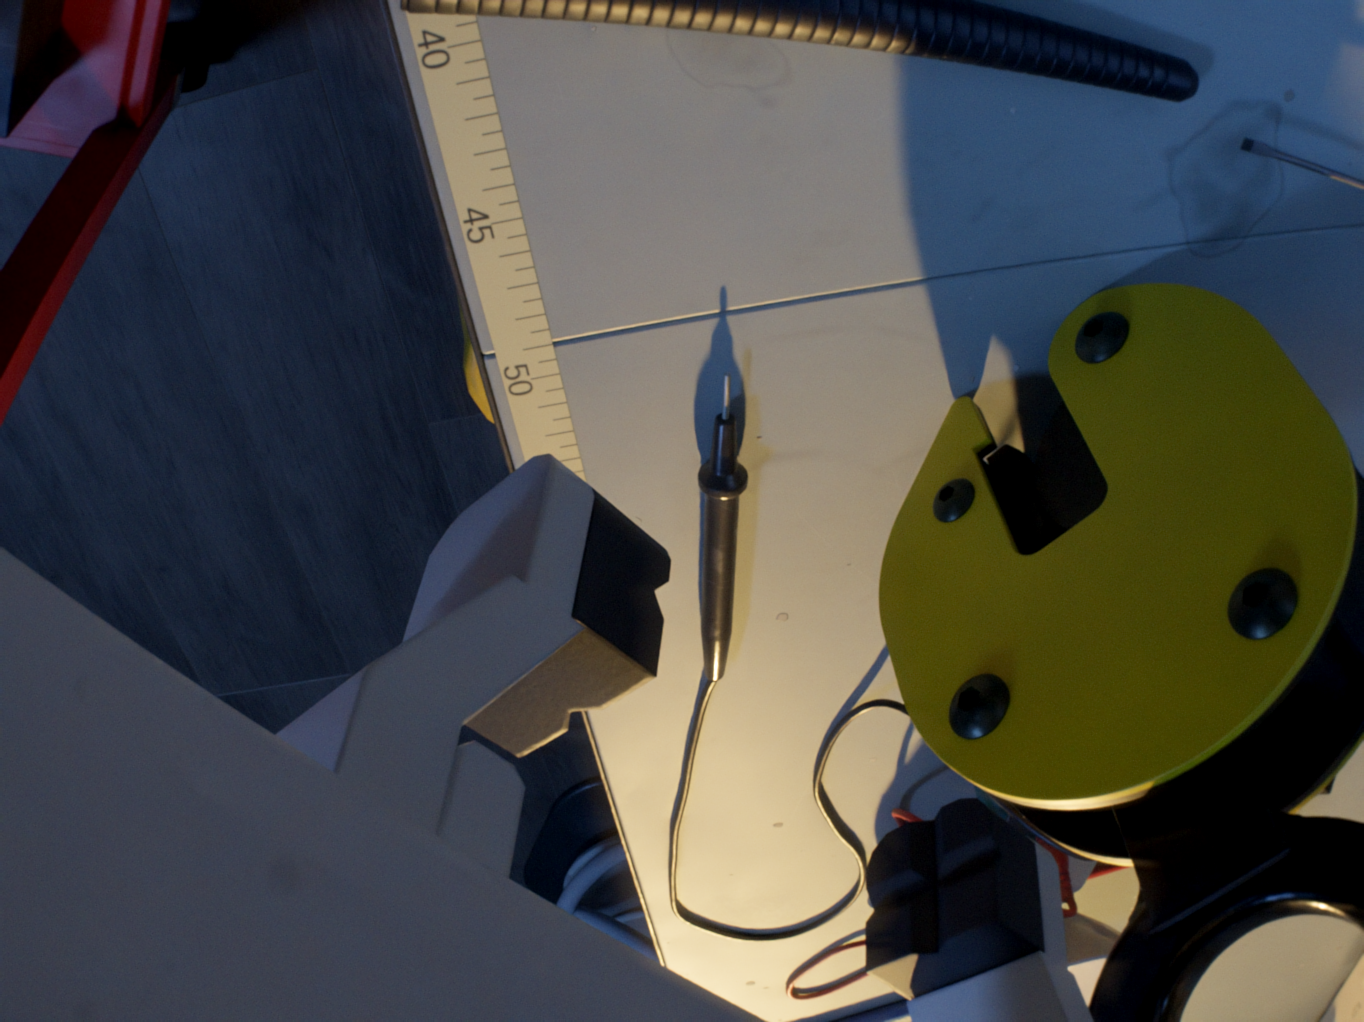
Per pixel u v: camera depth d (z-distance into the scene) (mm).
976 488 353
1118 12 299
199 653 1505
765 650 443
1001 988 133
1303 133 325
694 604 425
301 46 1032
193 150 1083
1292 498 273
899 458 392
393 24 288
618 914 1645
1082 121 320
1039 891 137
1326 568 258
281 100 1063
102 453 1294
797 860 532
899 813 491
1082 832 320
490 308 343
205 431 1291
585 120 310
